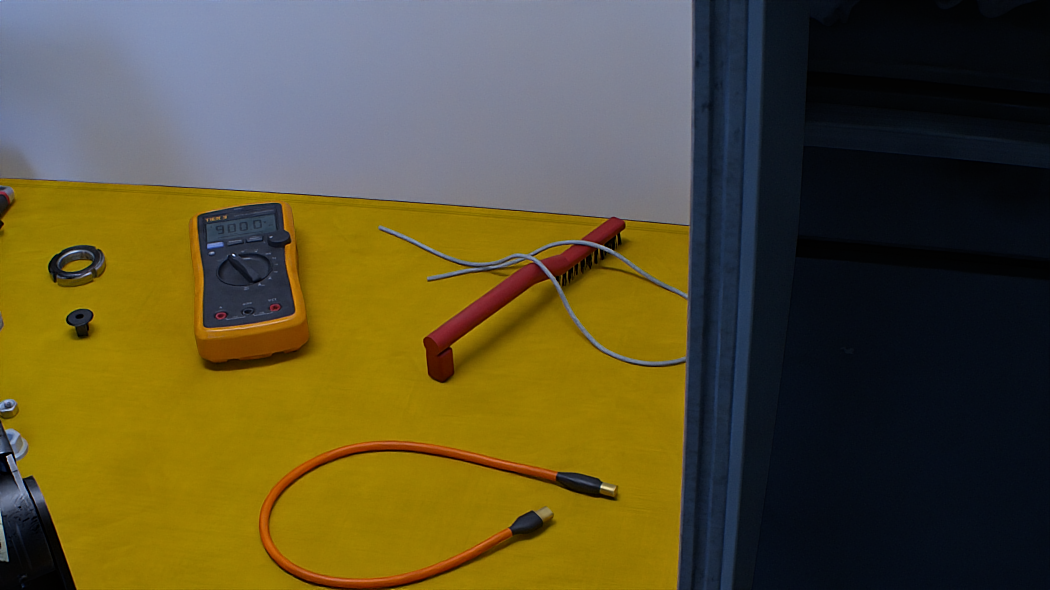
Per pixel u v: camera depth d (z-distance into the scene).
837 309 1.489
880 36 1.347
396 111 1.330
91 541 1.116
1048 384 1.488
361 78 1.317
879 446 1.586
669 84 1.249
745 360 0.654
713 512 0.714
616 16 1.220
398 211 1.380
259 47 1.320
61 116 1.416
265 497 1.135
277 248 1.290
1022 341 1.462
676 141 1.282
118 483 1.157
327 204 1.397
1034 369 1.480
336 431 1.179
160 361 1.256
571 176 1.330
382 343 1.250
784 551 1.710
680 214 1.328
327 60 1.313
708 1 0.552
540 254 1.319
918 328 1.481
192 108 1.377
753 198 0.602
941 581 1.690
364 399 1.203
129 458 1.176
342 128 1.355
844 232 1.433
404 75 1.305
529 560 1.070
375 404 1.198
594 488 1.103
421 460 1.150
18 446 1.185
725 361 0.657
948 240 1.412
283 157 1.390
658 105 1.264
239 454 1.170
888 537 1.664
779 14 0.660
